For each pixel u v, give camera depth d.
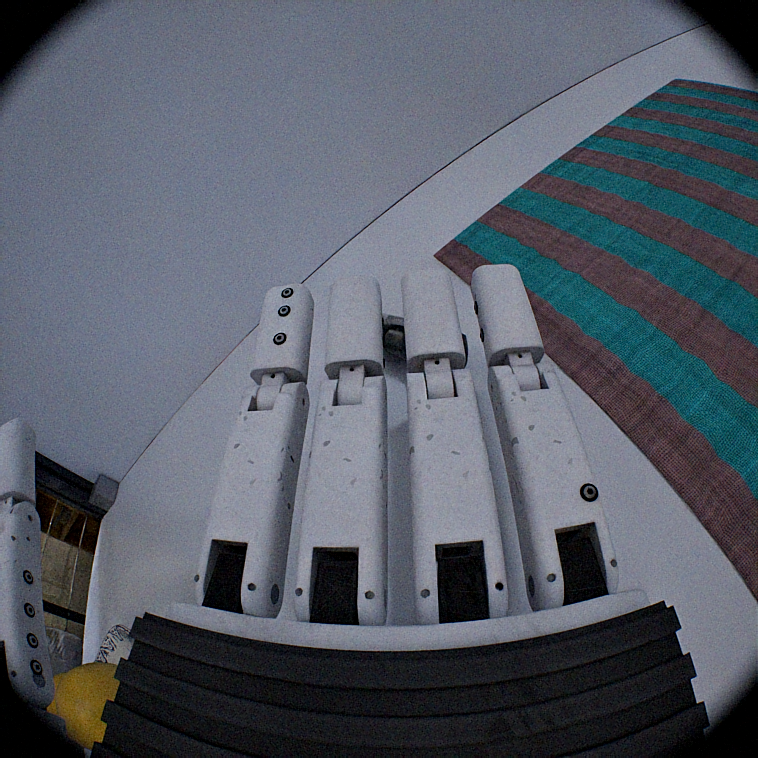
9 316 0.234
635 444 0.086
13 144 0.142
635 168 0.136
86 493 0.401
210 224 0.264
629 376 0.096
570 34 0.197
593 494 0.052
